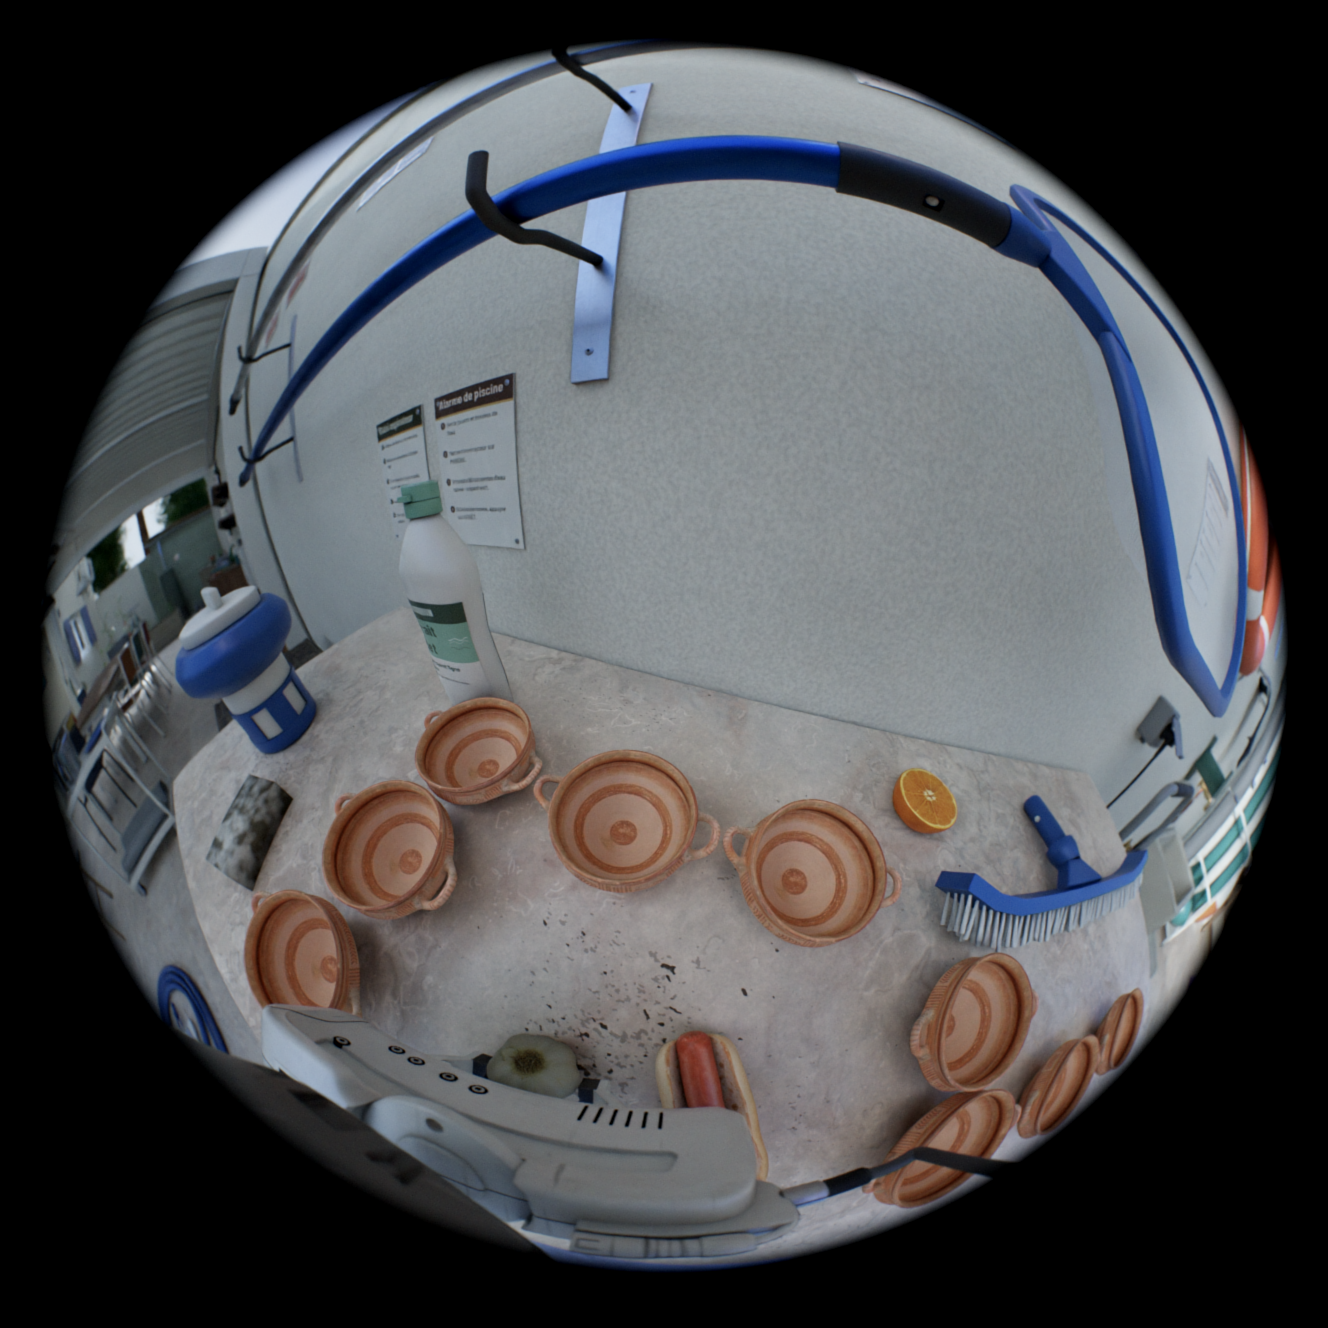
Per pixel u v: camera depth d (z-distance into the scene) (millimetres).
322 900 90
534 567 354
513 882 170
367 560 474
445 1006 86
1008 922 91
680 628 339
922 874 173
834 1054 74
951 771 263
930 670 265
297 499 468
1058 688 201
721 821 228
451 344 205
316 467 376
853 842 182
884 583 240
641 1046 91
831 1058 72
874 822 221
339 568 544
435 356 216
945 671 258
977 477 157
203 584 1965
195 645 86
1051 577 160
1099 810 151
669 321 169
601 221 105
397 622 446
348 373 235
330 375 237
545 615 392
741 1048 88
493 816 209
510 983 112
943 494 179
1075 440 83
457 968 110
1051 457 109
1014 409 107
